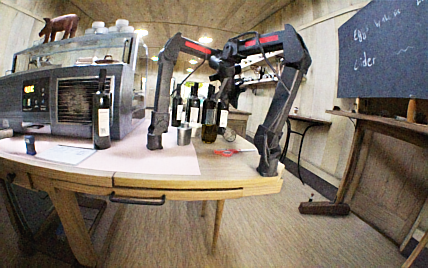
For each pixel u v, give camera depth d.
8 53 0.752
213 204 1.449
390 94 0.664
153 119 0.601
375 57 0.779
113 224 0.896
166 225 1.096
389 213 0.825
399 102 0.844
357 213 1.202
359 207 1.197
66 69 0.511
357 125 1.104
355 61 1.075
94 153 0.480
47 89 0.496
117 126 0.633
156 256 0.797
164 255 0.818
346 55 1.222
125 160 0.474
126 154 0.523
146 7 2.834
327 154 1.695
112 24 3.556
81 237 0.480
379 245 0.704
